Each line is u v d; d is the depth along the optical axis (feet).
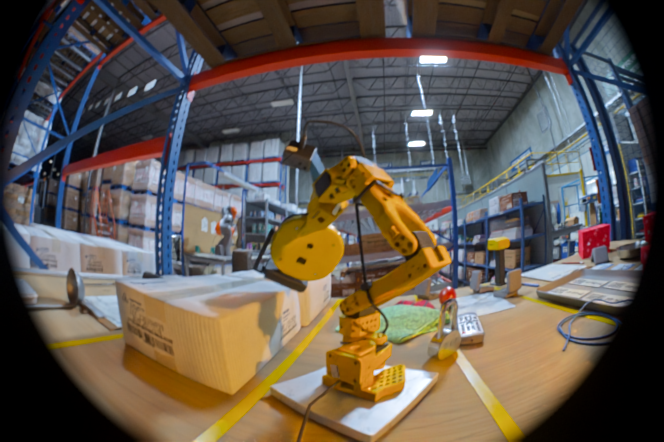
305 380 0.829
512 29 3.284
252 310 1.049
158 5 2.492
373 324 0.973
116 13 2.076
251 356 0.918
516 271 1.809
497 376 0.596
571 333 0.589
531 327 0.927
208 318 0.774
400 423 0.483
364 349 0.778
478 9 3.109
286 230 1.435
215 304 0.979
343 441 0.414
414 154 69.083
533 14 2.657
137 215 19.904
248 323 0.979
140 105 3.142
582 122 20.710
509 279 1.779
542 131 33.423
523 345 0.763
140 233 19.009
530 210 8.595
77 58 7.410
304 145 1.288
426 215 11.337
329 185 1.147
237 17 3.653
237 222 15.250
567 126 25.019
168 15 2.783
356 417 0.518
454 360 0.917
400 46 3.641
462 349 1.026
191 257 9.737
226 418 0.476
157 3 2.444
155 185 21.398
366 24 3.553
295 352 1.278
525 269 6.925
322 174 1.201
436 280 9.550
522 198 8.454
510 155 49.047
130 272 3.155
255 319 1.057
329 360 0.775
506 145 50.798
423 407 0.559
